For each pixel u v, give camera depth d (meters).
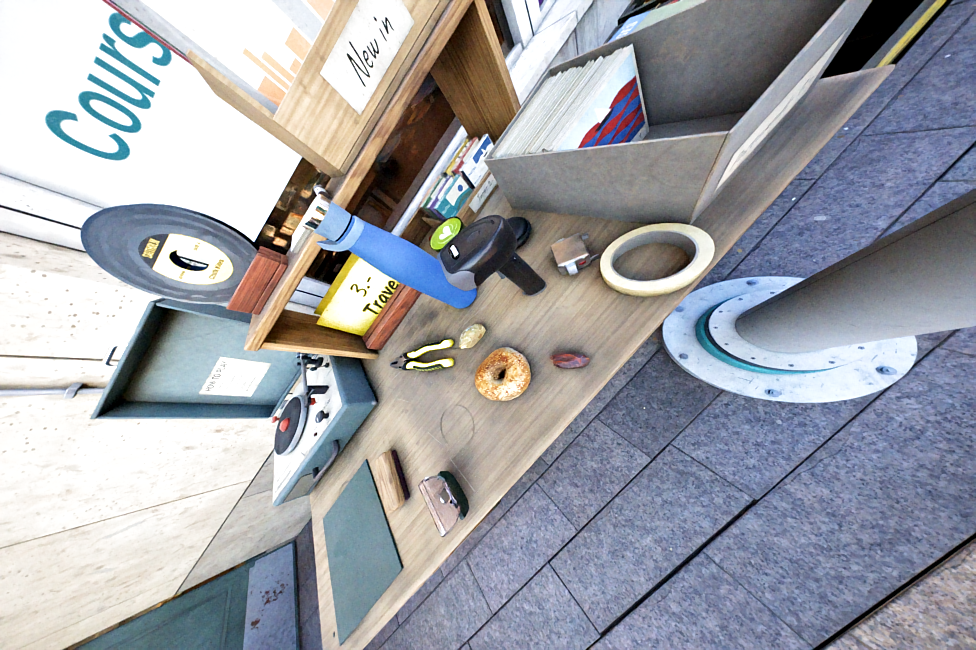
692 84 0.242
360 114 0.288
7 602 0.758
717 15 0.194
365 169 0.308
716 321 0.625
